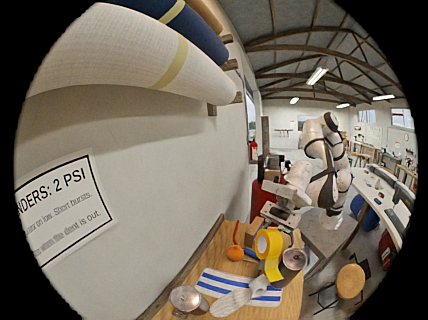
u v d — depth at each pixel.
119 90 0.170
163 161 0.316
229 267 0.402
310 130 0.406
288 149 6.595
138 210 0.240
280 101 6.222
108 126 0.168
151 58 0.098
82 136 0.120
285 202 0.293
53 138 0.063
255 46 1.578
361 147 3.131
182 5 0.084
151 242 0.263
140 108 0.231
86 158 0.129
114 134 0.183
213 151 0.599
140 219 0.242
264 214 0.346
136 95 0.213
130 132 0.218
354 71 1.350
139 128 0.238
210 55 0.292
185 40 0.121
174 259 0.339
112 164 0.185
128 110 0.203
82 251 0.090
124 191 0.210
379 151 1.683
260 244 0.289
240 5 0.600
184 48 0.123
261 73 2.980
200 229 0.507
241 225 0.656
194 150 0.451
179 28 0.146
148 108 0.252
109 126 0.170
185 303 0.158
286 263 0.234
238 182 1.101
